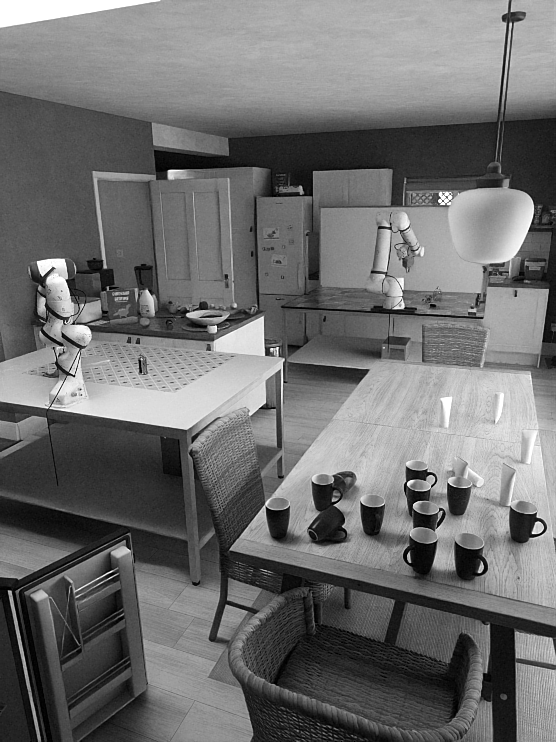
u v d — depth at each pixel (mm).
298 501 2046
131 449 3677
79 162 4746
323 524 1788
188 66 3329
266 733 1345
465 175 6354
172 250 5870
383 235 5042
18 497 3099
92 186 4923
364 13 2427
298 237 6545
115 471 3380
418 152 6411
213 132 6573
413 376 3450
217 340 3908
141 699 2095
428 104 4843
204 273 5838
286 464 3933
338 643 1795
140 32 2644
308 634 1828
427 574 1638
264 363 3401
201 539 2692
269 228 6645
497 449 2438
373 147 6576
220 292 5832
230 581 2736
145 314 4434
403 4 2322
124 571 1883
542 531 1722
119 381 3103
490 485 2136
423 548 1592
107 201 6010
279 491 2118
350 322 6688
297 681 1656
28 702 1820
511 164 6101
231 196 6809
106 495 3105
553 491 2636
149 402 2773
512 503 1793
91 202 4931
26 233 4289
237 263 7042
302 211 6438
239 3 2277
